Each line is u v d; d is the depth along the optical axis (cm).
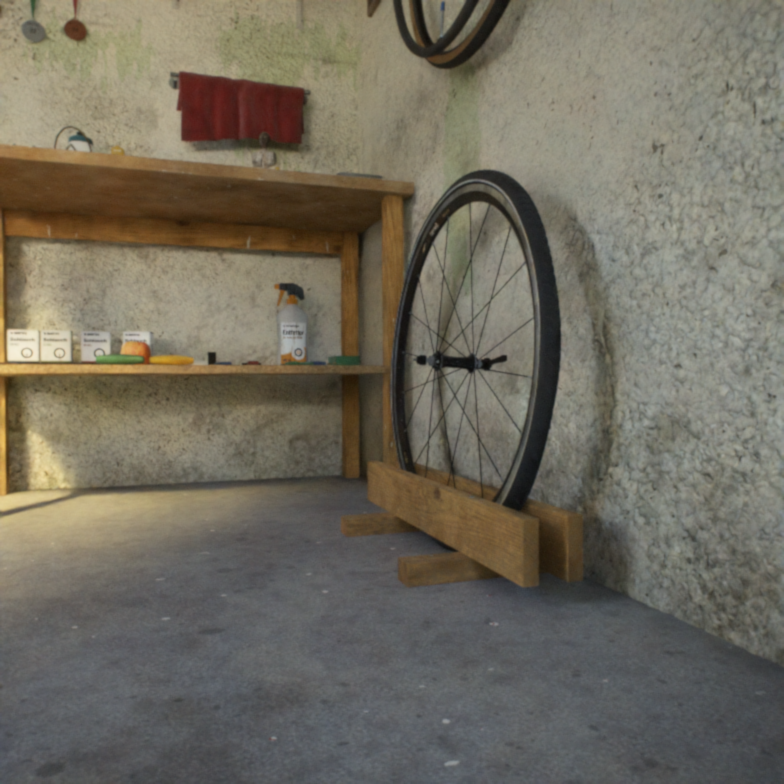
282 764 55.1
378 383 208.9
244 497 183.9
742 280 77.8
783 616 73.4
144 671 73.1
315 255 224.4
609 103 100.8
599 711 63.7
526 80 123.6
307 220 204.8
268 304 219.6
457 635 82.9
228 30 214.4
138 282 207.1
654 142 91.7
